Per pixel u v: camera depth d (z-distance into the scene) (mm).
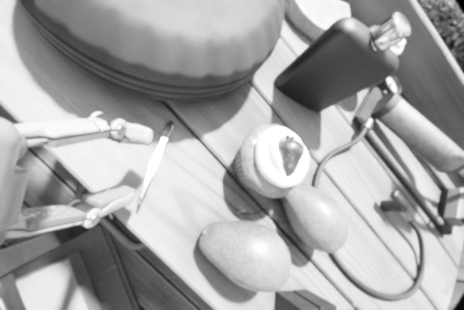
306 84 248
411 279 305
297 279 225
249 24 166
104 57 137
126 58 136
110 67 145
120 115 188
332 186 279
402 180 345
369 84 223
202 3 154
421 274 306
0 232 62
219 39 152
